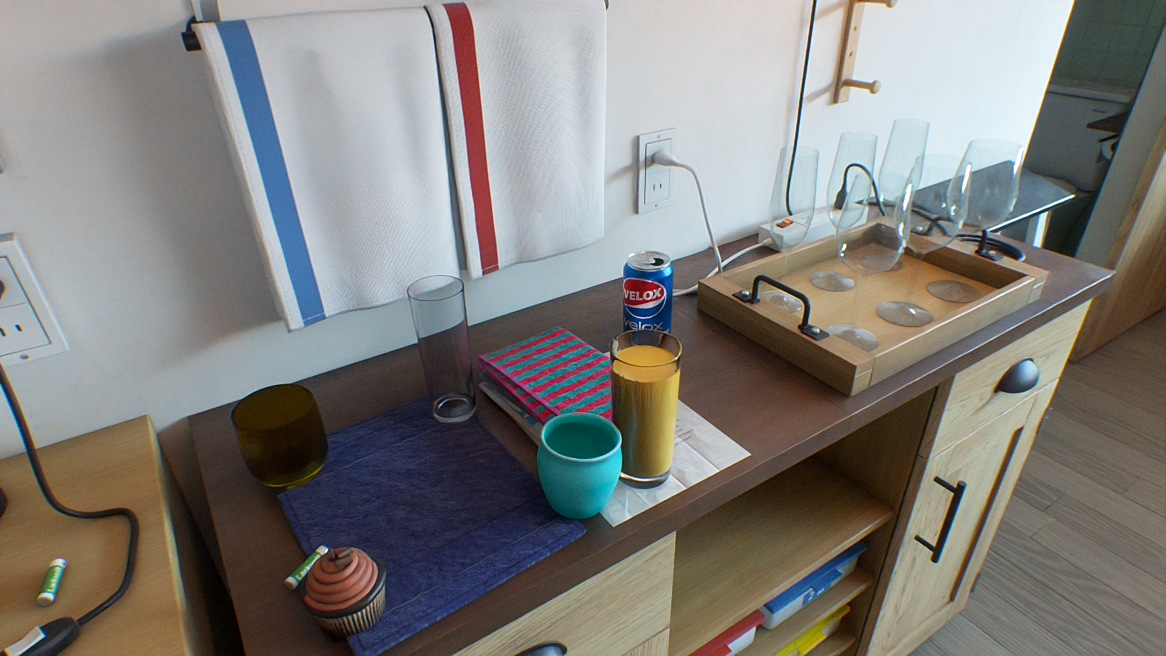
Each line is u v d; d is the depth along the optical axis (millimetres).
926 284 1013
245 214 736
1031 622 1540
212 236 727
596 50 812
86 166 641
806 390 807
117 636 522
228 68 616
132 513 625
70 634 512
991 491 1253
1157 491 1878
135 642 517
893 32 1192
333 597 512
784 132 1148
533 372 782
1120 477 1928
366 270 772
